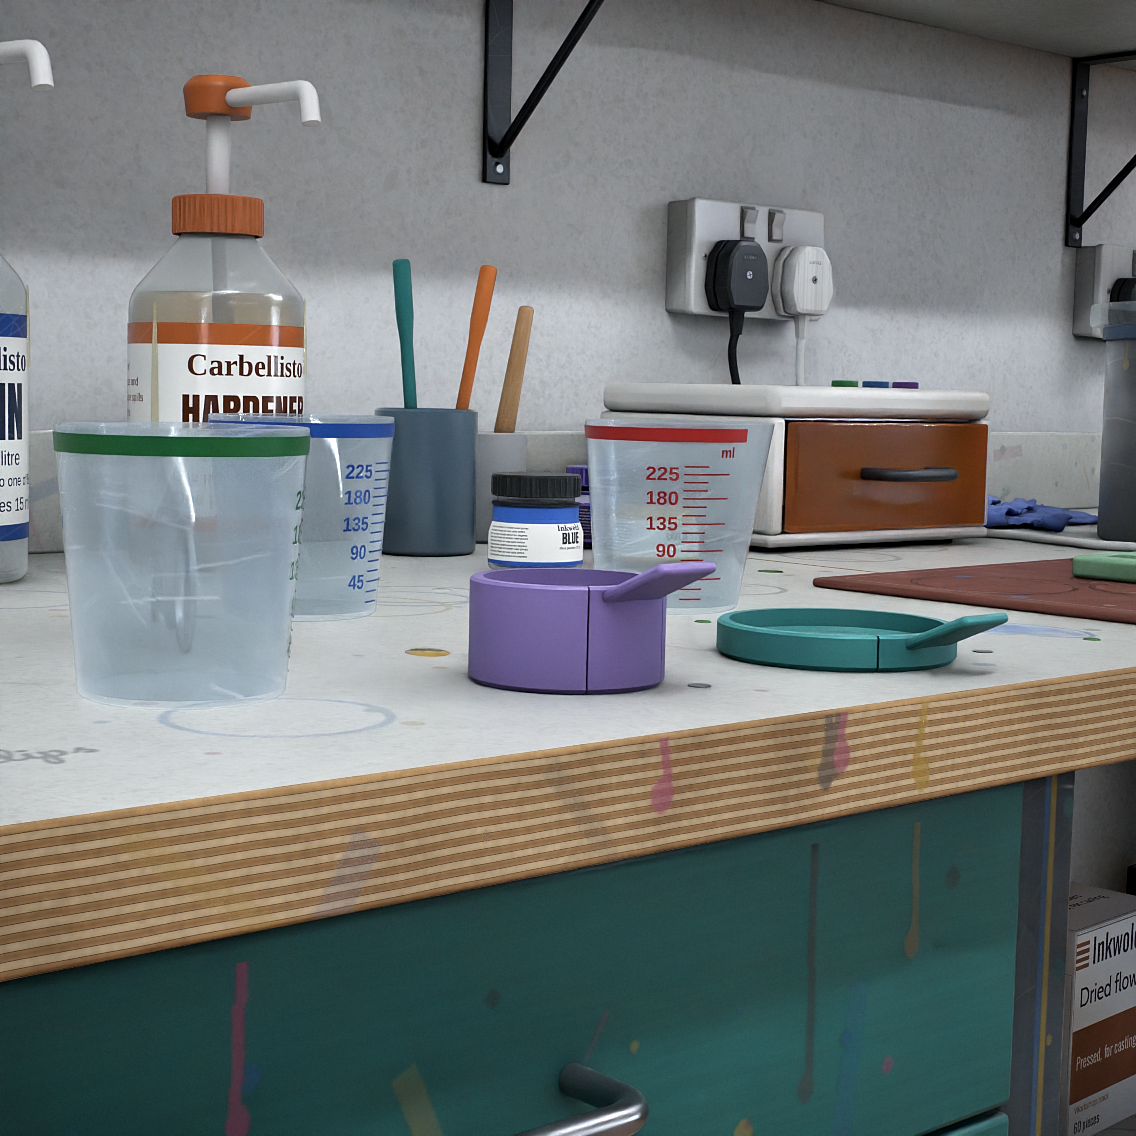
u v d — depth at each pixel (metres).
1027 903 0.757
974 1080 0.728
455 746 0.547
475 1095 0.565
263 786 0.487
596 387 1.427
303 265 1.251
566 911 0.583
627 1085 0.572
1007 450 1.701
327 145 1.255
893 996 0.691
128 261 1.169
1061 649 0.786
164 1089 0.496
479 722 0.587
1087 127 1.804
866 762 0.637
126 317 1.171
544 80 1.297
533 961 0.576
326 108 1.252
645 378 1.459
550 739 0.561
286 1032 0.519
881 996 0.687
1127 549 1.295
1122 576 1.022
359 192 1.275
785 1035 0.654
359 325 1.284
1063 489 1.762
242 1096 0.511
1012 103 1.726
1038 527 1.518
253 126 1.218
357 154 1.271
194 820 0.470
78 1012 0.477
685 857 0.615
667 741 0.575
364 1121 0.539
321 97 1.249
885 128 1.615
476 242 1.342
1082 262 1.803
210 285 1.207
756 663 0.724
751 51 1.504
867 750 0.637
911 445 1.376
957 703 0.667
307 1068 0.525
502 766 0.534
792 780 0.614
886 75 1.611
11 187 1.116
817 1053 0.666
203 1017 0.501
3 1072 0.466
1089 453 1.784
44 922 0.446
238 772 0.504
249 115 1.039
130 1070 0.489
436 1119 0.556
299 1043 0.522
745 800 0.600
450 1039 0.557
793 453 1.438
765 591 0.988
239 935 0.507
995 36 1.678
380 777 0.507
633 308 1.445
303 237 1.249
